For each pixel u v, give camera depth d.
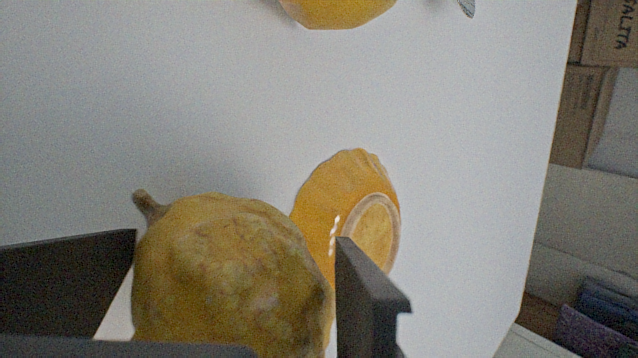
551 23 0.367
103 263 0.093
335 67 0.166
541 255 2.492
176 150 0.123
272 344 0.085
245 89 0.136
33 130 0.093
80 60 0.097
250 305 0.087
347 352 0.064
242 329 0.084
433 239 0.302
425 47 0.214
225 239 0.095
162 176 0.122
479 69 0.275
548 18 0.357
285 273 0.097
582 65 1.506
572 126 1.621
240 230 0.098
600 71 1.450
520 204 0.480
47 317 0.073
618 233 1.984
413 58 0.208
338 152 0.182
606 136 1.894
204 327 0.084
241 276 0.088
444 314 0.380
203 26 0.118
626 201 1.834
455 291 0.385
